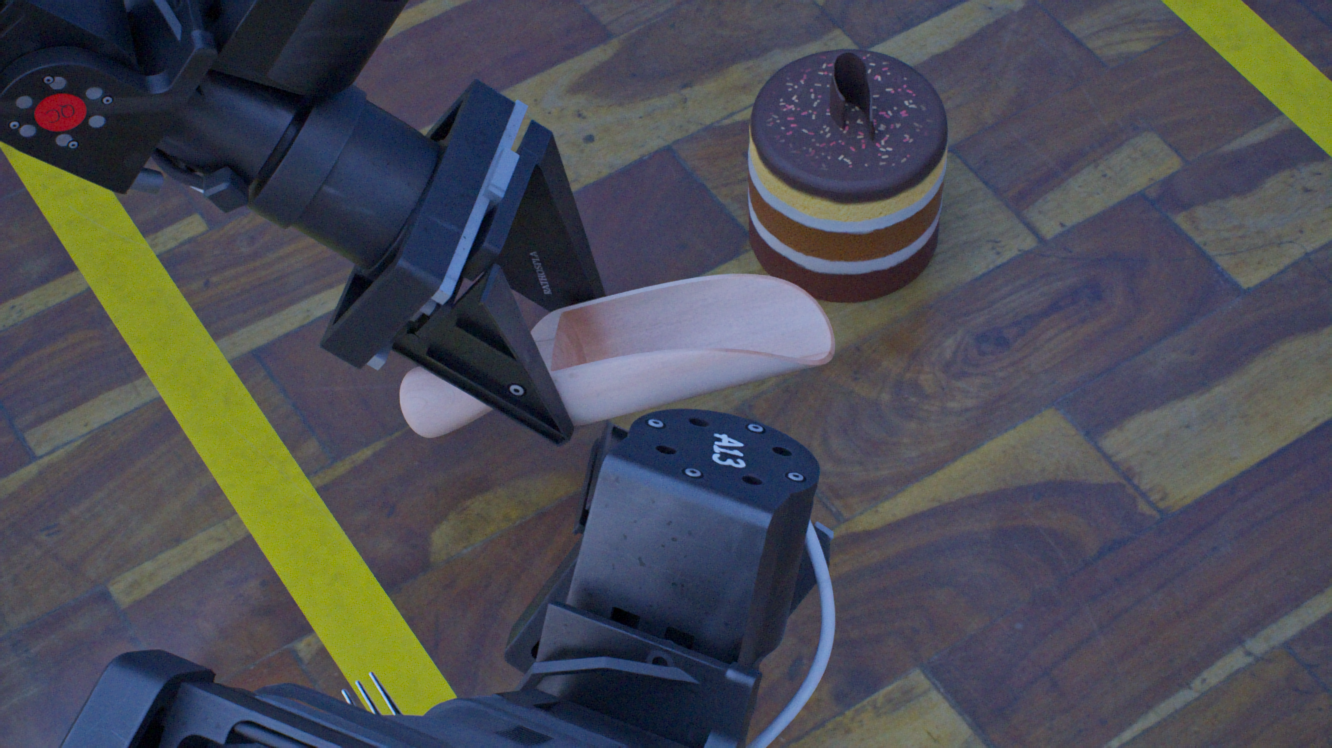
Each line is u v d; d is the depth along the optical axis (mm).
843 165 1112
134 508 1101
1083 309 1157
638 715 790
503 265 1065
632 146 1224
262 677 1047
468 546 1085
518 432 1121
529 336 1006
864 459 1109
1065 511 1090
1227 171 1207
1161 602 1061
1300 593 1062
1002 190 1202
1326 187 1200
